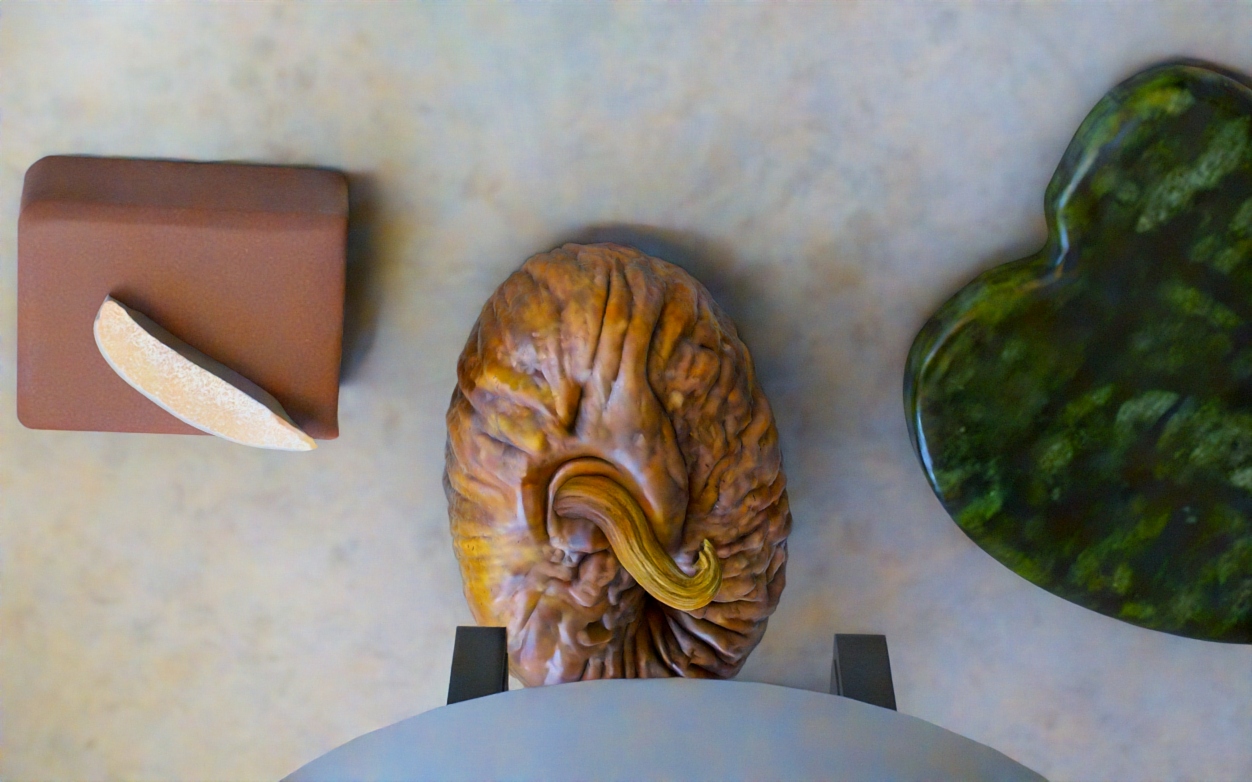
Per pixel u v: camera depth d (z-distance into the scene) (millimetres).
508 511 230
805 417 252
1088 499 254
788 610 262
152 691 255
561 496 229
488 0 229
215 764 260
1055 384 247
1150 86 236
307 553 251
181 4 225
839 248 245
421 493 250
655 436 226
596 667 238
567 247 233
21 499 244
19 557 247
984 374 246
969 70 239
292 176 231
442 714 167
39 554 247
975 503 252
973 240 246
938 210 244
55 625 250
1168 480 254
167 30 226
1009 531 254
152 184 225
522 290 231
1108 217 240
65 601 249
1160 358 248
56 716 255
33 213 219
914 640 265
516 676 241
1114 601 259
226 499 247
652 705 163
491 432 229
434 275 240
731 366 230
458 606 256
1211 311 246
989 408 248
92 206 220
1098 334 246
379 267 239
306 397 230
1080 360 247
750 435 232
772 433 235
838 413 252
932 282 248
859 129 240
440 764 160
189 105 229
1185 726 275
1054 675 270
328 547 251
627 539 228
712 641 239
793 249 244
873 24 235
